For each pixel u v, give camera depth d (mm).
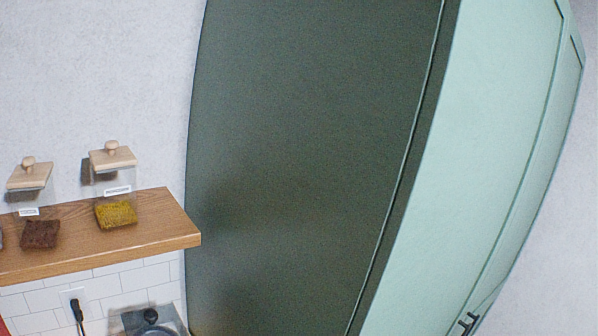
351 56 373
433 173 358
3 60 380
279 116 488
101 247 522
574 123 1132
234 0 545
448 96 312
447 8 275
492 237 746
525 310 1408
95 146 617
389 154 358
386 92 347
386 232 377
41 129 509
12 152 474
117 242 548
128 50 575
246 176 580
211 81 640
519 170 674
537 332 1354
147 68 624
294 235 502
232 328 738
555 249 1275
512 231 930
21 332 590
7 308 545
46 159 543
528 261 1388
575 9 977
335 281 450
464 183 457
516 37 394
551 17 487
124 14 529
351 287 429
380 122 360
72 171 599
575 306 1195
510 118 493
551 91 624
